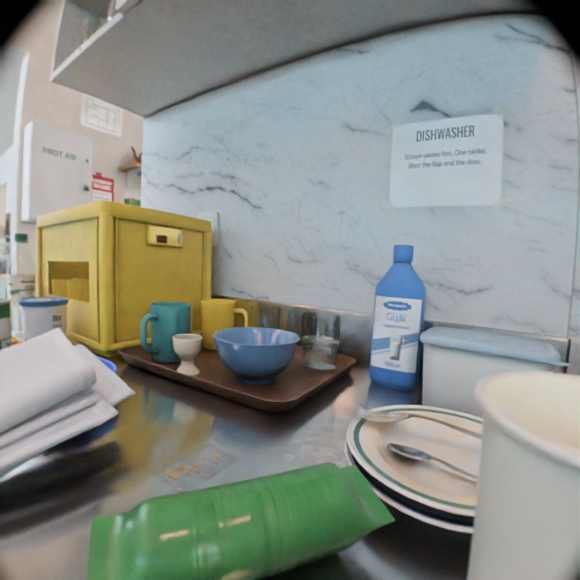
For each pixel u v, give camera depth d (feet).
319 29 2.060
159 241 2.849
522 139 1.665
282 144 2.532
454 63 1.816
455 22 1.778
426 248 2.015
